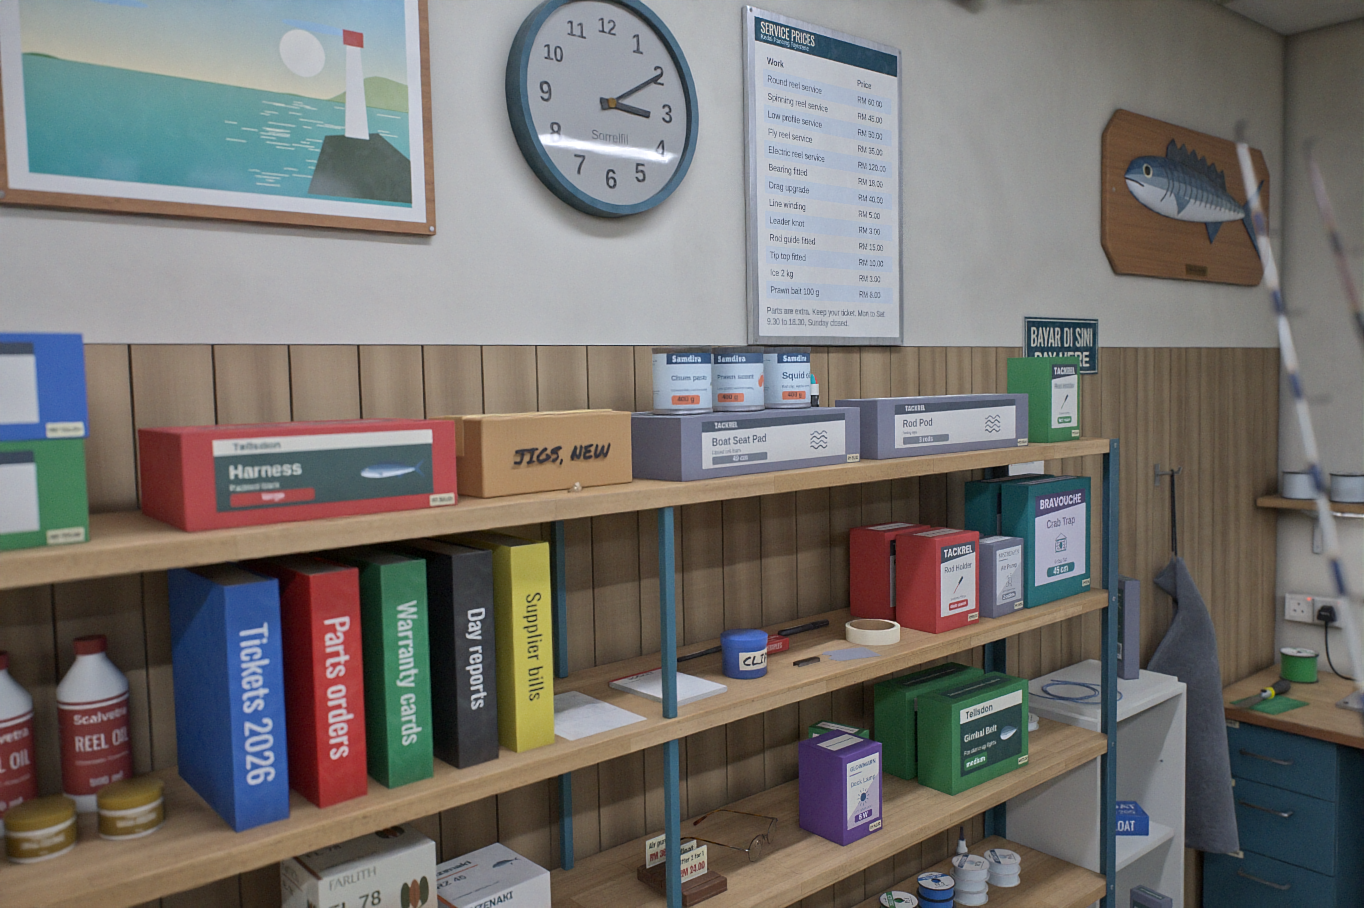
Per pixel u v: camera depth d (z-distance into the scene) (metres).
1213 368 3.134
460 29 1.517
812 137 1.972
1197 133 2.968
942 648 1.816
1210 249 3.049
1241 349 3.254
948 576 1.880
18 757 1.106
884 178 2.110
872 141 2.082
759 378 1.626
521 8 1.580
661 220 1.768
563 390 1.654
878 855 1.726
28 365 0.970
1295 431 3.426
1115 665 2.202
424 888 1.311
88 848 1.068
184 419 1.298
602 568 1.717
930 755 1.955
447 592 1.258
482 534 1.433
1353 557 3.319
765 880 1.616
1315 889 2.929
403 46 1.446
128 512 1.239
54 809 1.060
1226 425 3.207
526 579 1.314
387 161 1.438
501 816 1.612
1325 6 3.110
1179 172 2.843
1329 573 3.374
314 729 1.153
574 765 1.327
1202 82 3.017
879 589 1.961
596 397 1.696
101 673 1.166
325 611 1.150
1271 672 3.399
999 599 1.984
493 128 1.558
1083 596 2.149
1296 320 3.404
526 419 1.338
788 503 1.990
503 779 1.261
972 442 1.908
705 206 1.829
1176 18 2.902
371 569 1.209
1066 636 2.655
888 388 2.166
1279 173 3.388
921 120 2.202
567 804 1.655
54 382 0.985
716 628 1.884
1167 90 2.885
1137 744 2.625
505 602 1.316
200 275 1.304
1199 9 2.987
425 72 1.469
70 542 0.996
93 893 0.981
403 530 1.166
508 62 1.564
